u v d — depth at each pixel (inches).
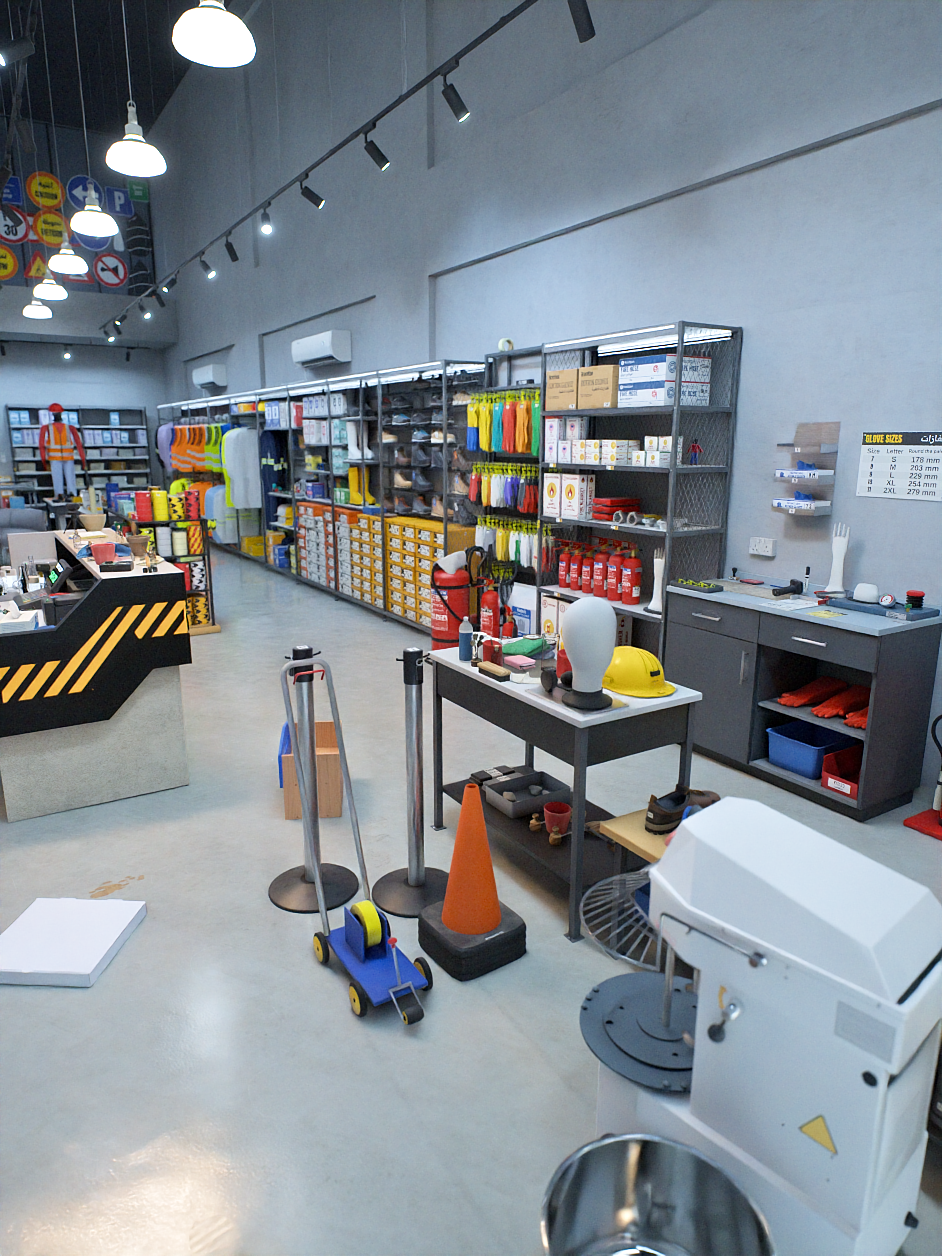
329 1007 95.50
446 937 101.55
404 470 307.74
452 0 249.13
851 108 144.95
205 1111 80.75
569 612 102.10
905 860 128.78
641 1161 65.63
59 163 566.45
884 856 130.01
